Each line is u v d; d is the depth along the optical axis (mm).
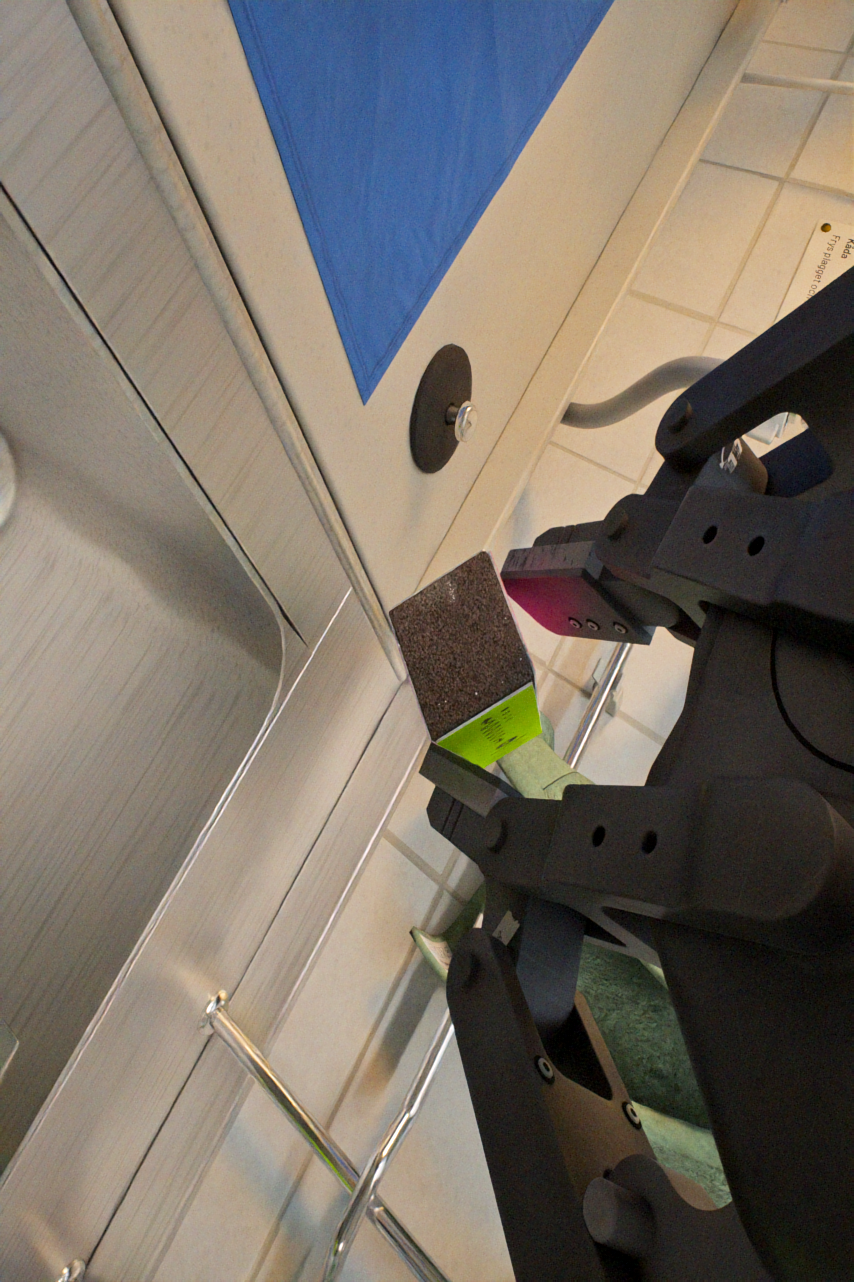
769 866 66
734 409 111
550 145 439
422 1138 422
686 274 619
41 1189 365
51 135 200
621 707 490
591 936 117
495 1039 99
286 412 316
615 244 561
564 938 115
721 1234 70
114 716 416
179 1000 415
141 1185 437
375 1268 404
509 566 160
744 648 90
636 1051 393
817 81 589
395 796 491
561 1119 86
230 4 231
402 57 305
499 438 520
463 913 459
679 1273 72
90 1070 365
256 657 398
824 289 104
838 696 76
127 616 440
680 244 634
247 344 282
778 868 65
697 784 88
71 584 459
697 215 642
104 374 248
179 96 228
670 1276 73
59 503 467
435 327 400
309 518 362
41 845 396
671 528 104
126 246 230
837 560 73
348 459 373
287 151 270
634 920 99
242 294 280
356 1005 461
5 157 193
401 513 439
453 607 140
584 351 529
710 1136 328
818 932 63
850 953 64
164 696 414
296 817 459
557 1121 86
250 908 449
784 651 85
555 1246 77
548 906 115
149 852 381
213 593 402
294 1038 463
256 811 415
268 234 277
